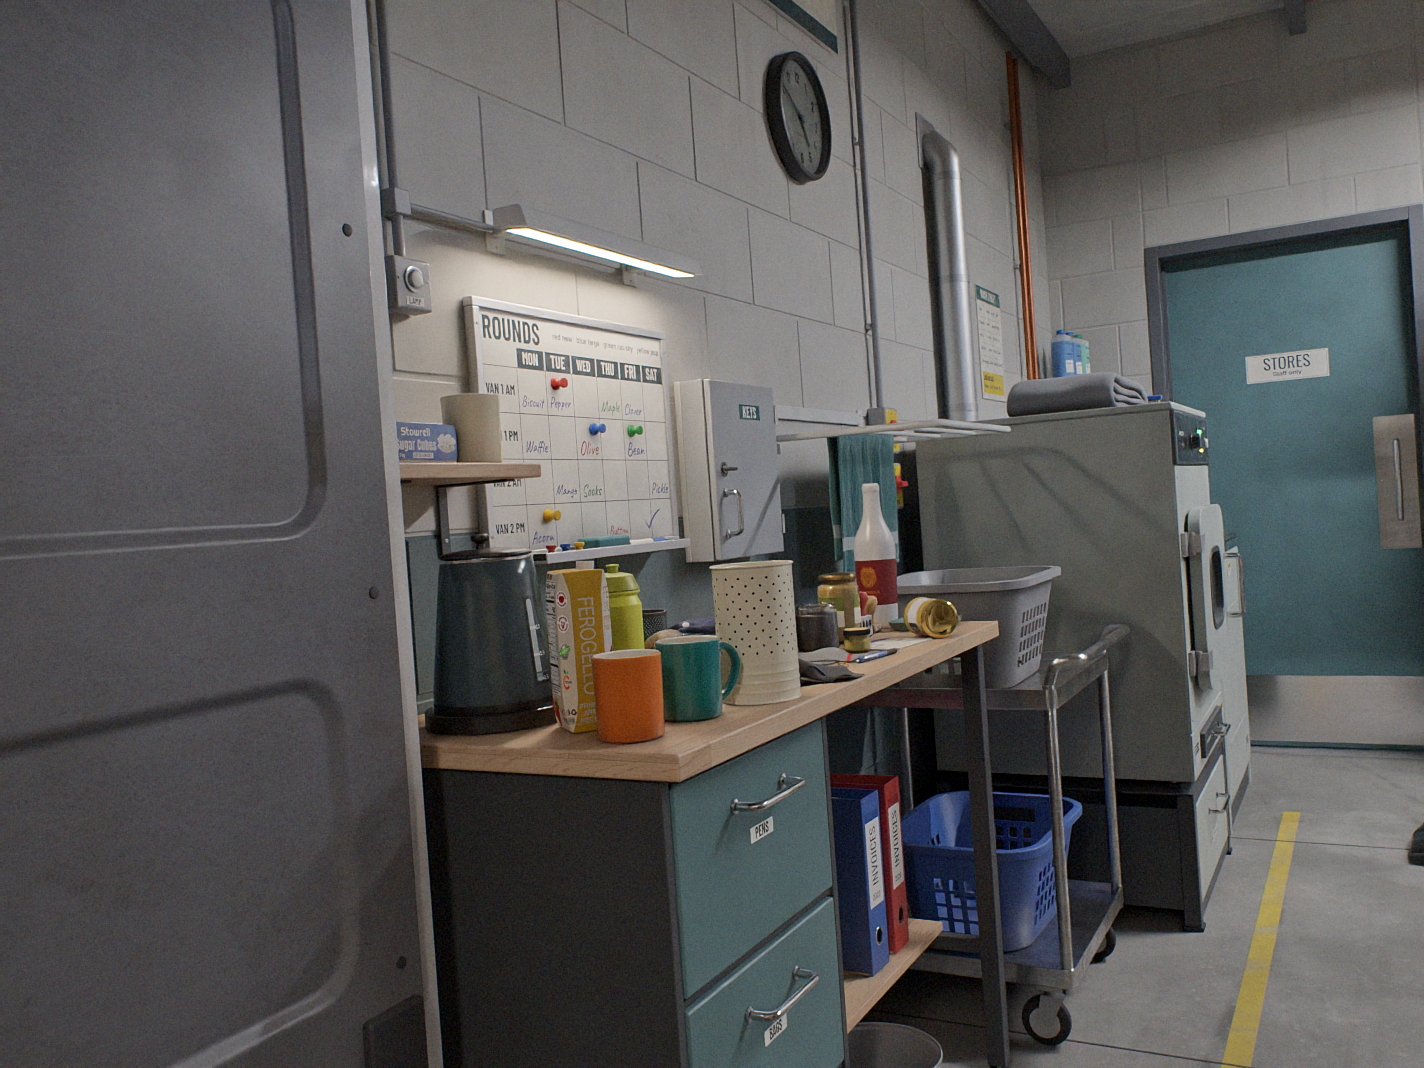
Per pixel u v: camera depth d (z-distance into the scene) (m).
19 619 0.908
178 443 1.052
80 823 0.952
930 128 3.767
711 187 2.469
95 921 0.959
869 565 2.293
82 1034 0.944
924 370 3.605
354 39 1.276
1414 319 4.494
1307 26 4.600
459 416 1.583
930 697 2.458
